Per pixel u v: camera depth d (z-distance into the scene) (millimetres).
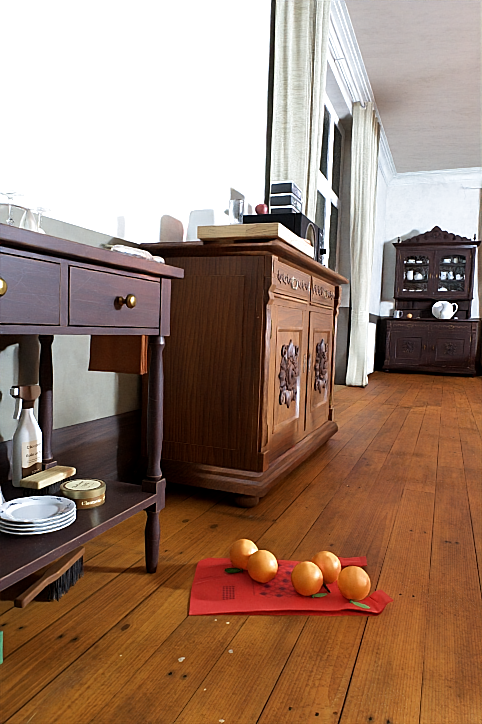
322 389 2788
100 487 1234
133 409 2015
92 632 1097
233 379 1874
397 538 1658
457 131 6945
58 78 1538
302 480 2264
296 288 2142
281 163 3237
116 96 1801
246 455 1876
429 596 1297
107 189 1785
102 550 1496
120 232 1869
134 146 1919
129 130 1884
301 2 3164
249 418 1864
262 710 889
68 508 1100
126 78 1849
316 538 1636
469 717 890
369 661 1032
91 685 936
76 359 1686
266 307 1827
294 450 2284
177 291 1940
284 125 3224
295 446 2314
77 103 1620
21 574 910
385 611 1220
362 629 1143
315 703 911
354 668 1009
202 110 2408
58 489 1334
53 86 1521
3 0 1339
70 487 1225
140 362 1437
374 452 2844
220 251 1856
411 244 8557
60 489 1221
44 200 1514
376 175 6243
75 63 1601
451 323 8309
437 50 4988
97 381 1795
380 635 1122
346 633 1125
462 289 8677
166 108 2112
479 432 3546
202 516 1792
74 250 949
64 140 1576
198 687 941
